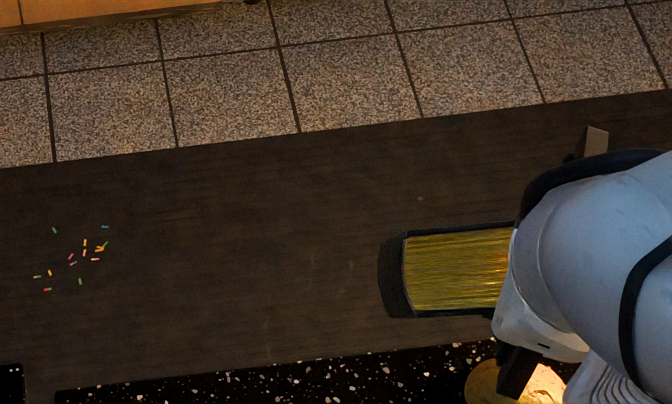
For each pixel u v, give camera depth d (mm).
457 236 794
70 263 2090
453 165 2151
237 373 1079
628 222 448
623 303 438
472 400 1037
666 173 457
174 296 2040
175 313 2023
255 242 2090
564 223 468
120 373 1968
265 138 2212
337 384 1067
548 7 2346
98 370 1973
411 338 1970
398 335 1973
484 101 2230
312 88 2272
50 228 2133
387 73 2281
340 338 1978
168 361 1974
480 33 2321
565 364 1064
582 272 454
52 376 1972
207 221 2120
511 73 2262
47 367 1981
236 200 2139
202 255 2082
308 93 2266
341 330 1985
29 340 2012
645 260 432
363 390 1062
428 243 796
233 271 2060
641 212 449
